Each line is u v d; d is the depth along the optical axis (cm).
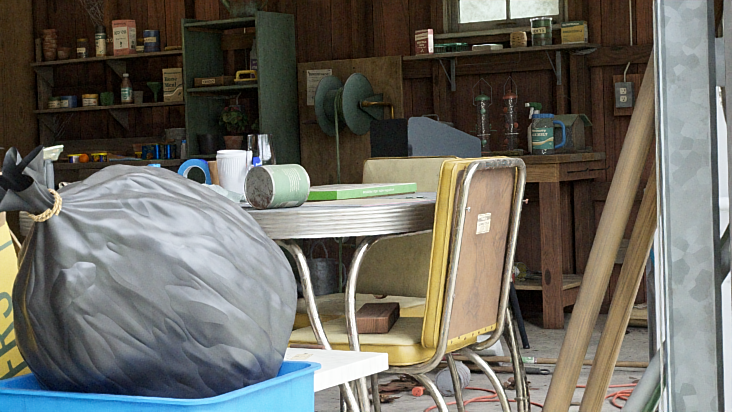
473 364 531.0
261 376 186.3
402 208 315.1
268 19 762.8
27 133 887.8
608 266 151.4
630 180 149.0
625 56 685.9
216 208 183.5
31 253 168.9
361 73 760.4
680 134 143.2
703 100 141.7
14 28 879.1
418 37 730.0
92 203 168.1
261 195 321.7
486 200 322.1
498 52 695.8
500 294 338.5
